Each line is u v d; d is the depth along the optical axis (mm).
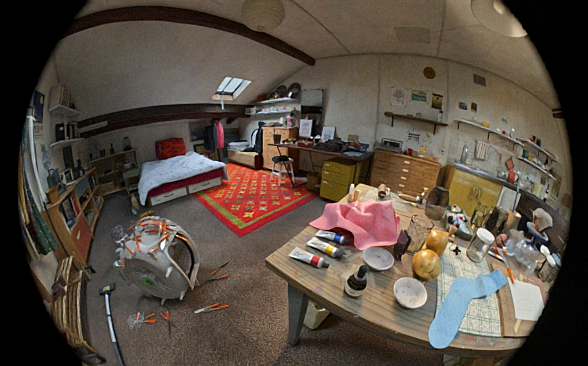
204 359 445
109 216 1370
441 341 121
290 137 3153
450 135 1636
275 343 626
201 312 730
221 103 3313
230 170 3654
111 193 2014
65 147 610
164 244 656
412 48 1409
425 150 1733
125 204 1755
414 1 542
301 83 2997
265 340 638
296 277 321
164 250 636
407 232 351
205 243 1361
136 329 416
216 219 1761
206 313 733
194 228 1549
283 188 2753
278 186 2830
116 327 327
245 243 1435
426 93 1687
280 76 3007
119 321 383
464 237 382
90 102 900
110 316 355
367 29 1324
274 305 874
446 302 194
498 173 1033
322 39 1805
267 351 574
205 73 2080
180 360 382
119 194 2030
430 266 252
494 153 1160
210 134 3663
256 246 1411
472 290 188
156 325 521
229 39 1559
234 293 924
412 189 1789
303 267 350
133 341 327
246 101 3679
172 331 535
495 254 247
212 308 770
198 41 1353
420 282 273
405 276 300
